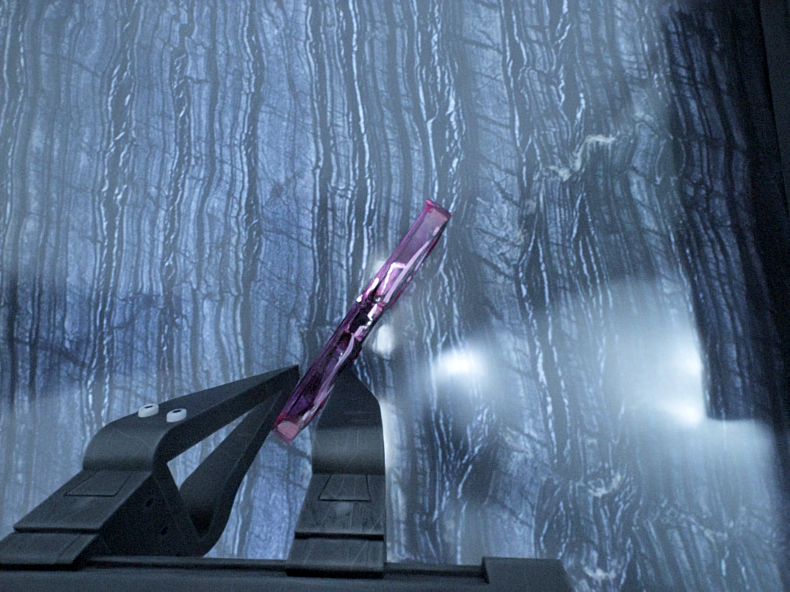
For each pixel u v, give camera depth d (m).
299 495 0.166
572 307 0.171
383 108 0.190
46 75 0.203
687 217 0.174
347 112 0.191
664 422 0.163
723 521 0.156
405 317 0.175
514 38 0.191
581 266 0.174
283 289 0.180
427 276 0.177
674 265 0.171
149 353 0.179
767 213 0.173
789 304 0.167
